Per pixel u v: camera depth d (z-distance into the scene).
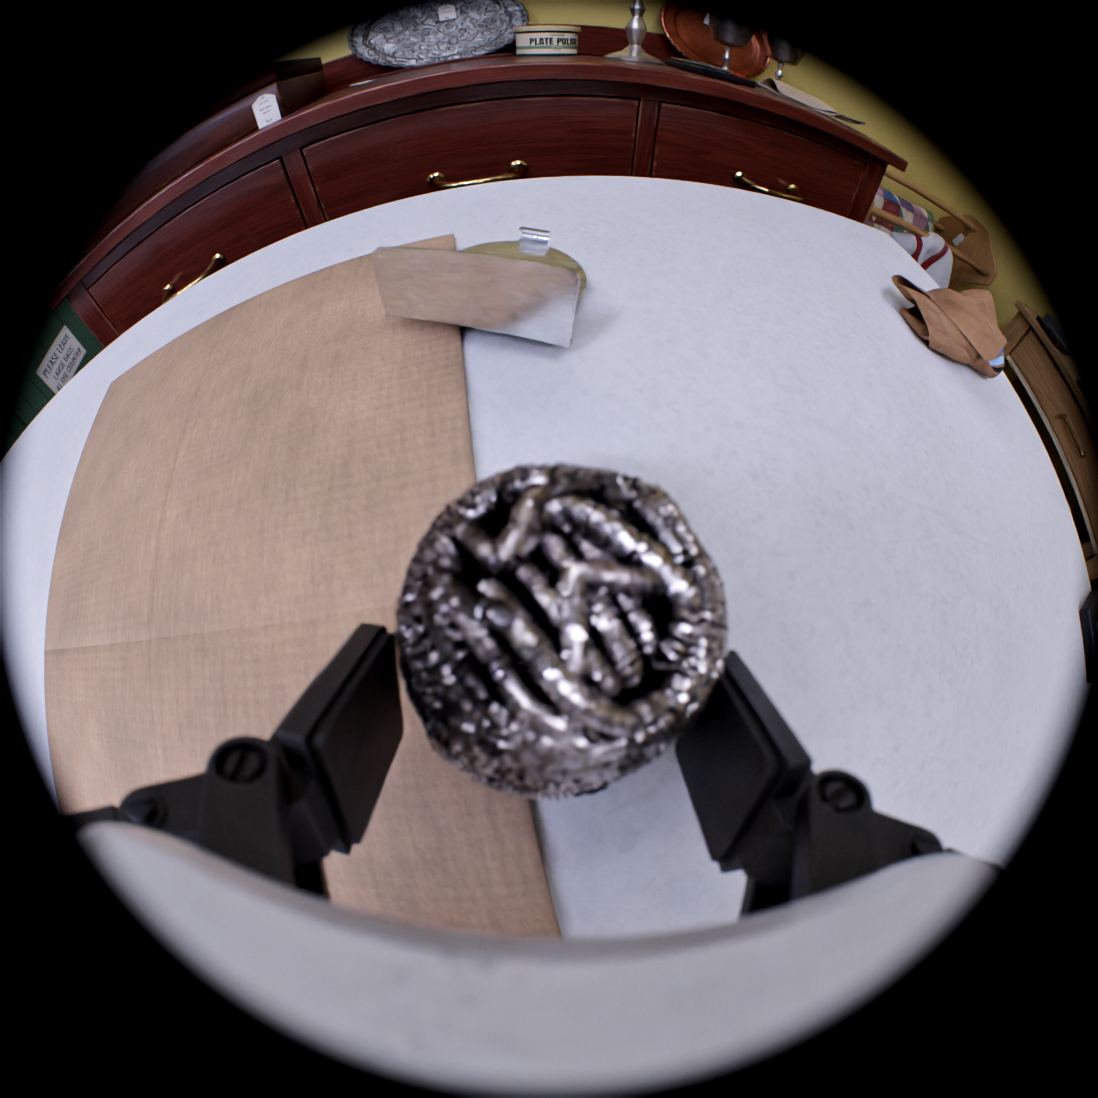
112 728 0.097
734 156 0.318
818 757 0.105
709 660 0.062
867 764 0.102
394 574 0.124
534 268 0.115
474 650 0.058
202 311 0.197
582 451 0.143
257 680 0.111
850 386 0.160
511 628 0.058
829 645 0.118
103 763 0.090
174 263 0.271
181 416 0.153
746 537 0.132
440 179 0.312
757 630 0.121
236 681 0.110
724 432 0.147
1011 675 0.106
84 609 0.115
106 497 0.138
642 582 0.061
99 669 0.106
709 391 0.154
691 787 0.080
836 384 0.159
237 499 0.134
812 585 0.126
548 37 0.253
